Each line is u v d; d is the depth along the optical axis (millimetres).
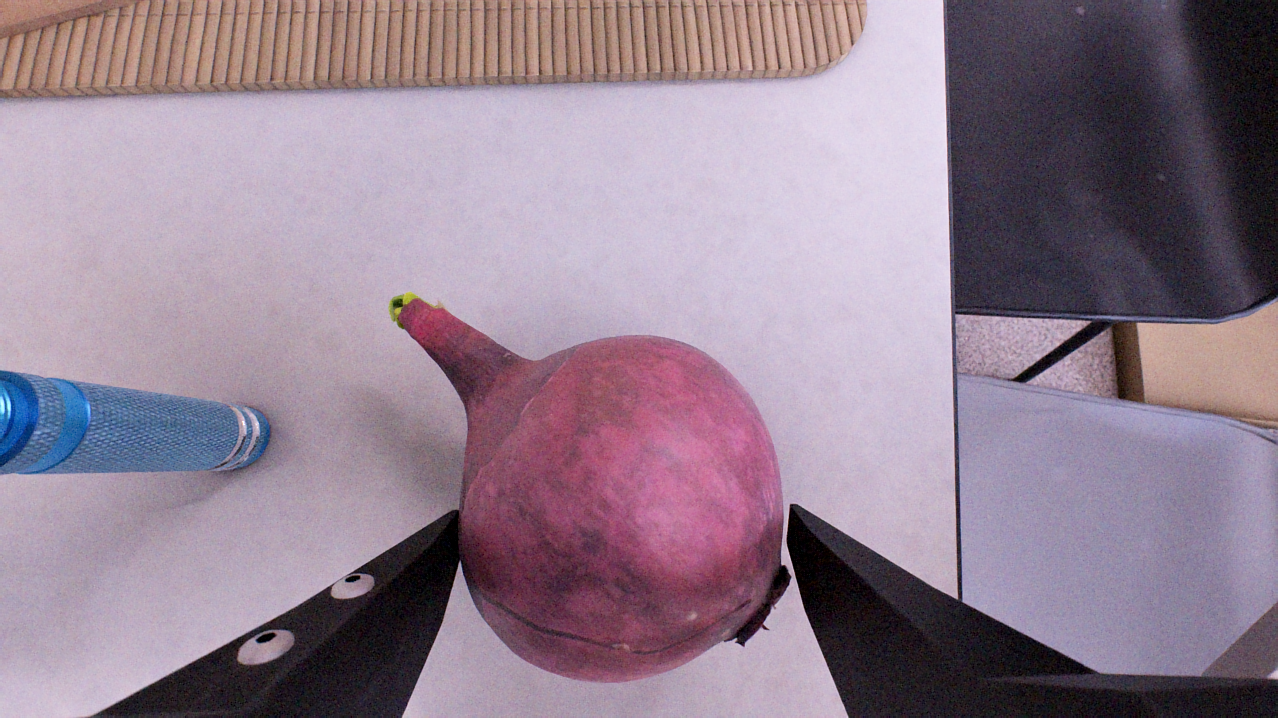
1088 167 531
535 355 164
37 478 148
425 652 99
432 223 172
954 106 536
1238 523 444
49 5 174
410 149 177
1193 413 450
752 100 189
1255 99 518
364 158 176
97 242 164
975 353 953
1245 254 488
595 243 173
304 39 180
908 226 181
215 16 180
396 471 154
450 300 167
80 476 149
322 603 80
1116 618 436
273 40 179
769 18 192
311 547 148
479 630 146
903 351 171
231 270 165
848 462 162
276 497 151
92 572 144
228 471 152
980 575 432
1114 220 512
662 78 188
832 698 147
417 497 153
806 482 160
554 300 168
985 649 71
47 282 161
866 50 197
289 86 178
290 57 178
